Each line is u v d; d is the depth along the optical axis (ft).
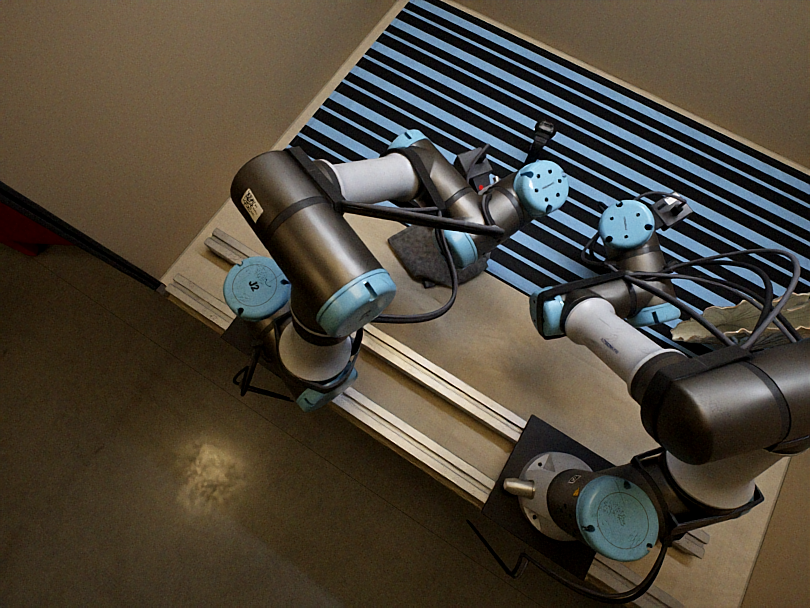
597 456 2.282
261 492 4.908
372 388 2.530
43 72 1.556
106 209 2.103
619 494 1.607
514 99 3.151
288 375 1.703
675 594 2.225
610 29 2.957
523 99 3.151
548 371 2.565
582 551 2.148
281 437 5.087
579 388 2.537
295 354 1.626
